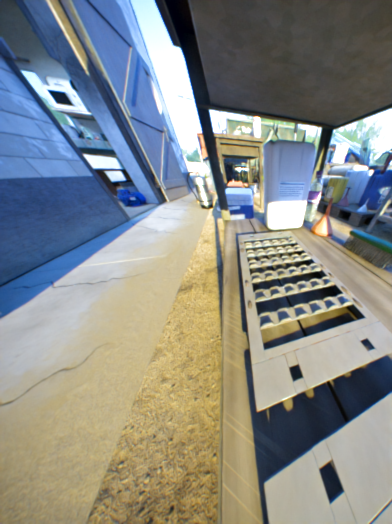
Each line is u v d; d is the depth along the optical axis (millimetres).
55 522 194
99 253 798
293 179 423
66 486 216
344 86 267
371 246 357
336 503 80
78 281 601
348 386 147
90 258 752
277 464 106
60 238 781
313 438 117
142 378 330
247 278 246
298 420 125
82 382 321
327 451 95
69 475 224
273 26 162
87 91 1267
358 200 1706
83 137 2636
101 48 1227
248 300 204
